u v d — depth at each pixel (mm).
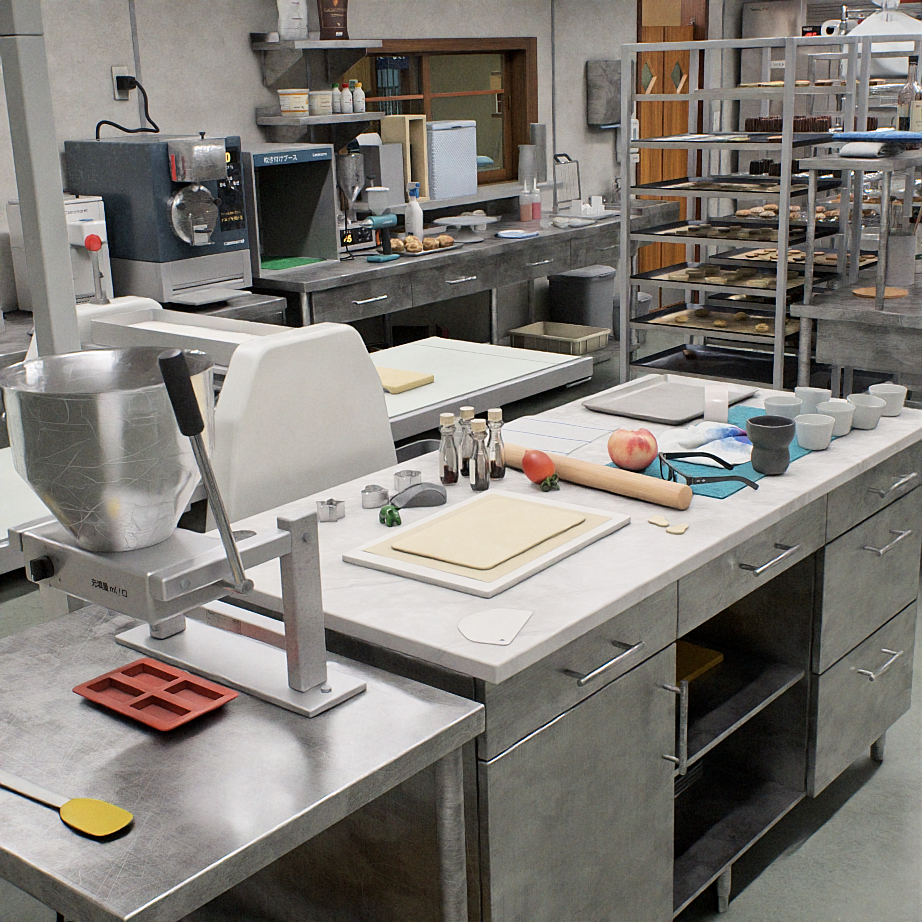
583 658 2041
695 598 2288
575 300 7334
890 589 2982
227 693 1838
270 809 1579
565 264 6386
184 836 1530
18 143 2060
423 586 2098
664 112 8295
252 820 1558
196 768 1677
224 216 4996
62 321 2133
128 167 4795
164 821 1562
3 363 4195
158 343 2797
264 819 1559
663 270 4936
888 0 5840
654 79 8159
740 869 2823
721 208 8899
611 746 2147
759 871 2814
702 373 4672
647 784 2258
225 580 1692
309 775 1651
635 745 2206
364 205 6029
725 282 4629
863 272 6493
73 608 2274
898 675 3104
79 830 1550
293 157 5267
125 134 5252
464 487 2578
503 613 1981
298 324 5224
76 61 5039
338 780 1638
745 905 2705
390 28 6276
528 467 2537
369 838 2092
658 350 7776
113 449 1612
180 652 1982
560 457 2595
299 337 2609
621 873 2236
